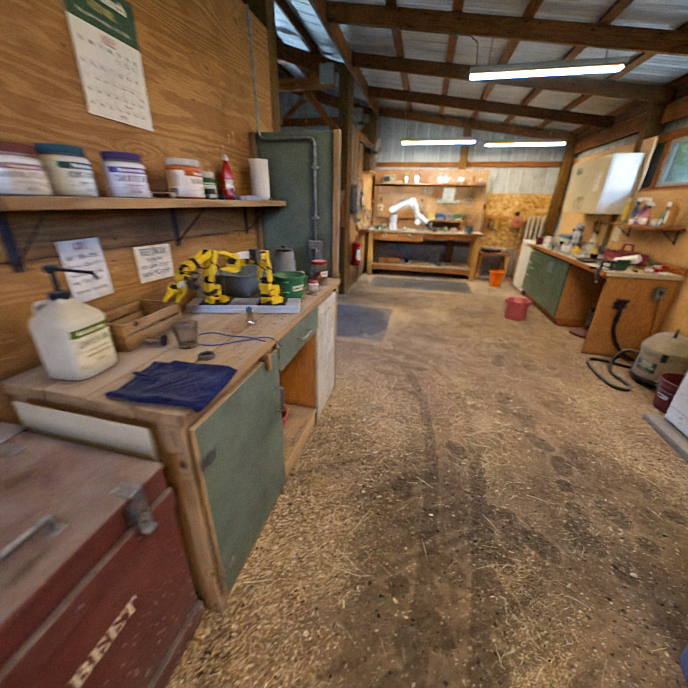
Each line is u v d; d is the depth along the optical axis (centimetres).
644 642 112.7
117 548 71.1
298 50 434.6
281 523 151.5
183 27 143.8
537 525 153.1
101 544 68.9
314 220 214.6
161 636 91.7
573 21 263.4
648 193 347.0
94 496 72.0
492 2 265.4
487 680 102.8
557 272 408.7
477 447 201.4
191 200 128.5
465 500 165.3
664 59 301.8
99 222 117.0
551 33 269.0
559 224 611.4
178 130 147.9
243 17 185.0
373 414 230.7
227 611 118.7
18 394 93.1
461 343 351.6
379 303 484.4
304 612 118.8
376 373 285.9
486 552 140.7
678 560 139.2
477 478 178.7
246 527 124.3
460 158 613.3
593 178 403.4
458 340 359.2
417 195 652.3
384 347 337.5
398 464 187.1
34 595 54.6
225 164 173.1
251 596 123.3
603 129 485.9
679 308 288.5
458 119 602.2
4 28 85.8
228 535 110.9
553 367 303.5
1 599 53.3
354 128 467.1
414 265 651.9
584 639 113.1
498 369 297.7
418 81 468.2
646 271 296.7
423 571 132.9
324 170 203.3
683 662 106.5
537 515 158.1
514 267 669.3
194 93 154.9
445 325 402.5
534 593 126.2
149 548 83.0
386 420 224.5
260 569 132.4
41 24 93.5
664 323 303.7
